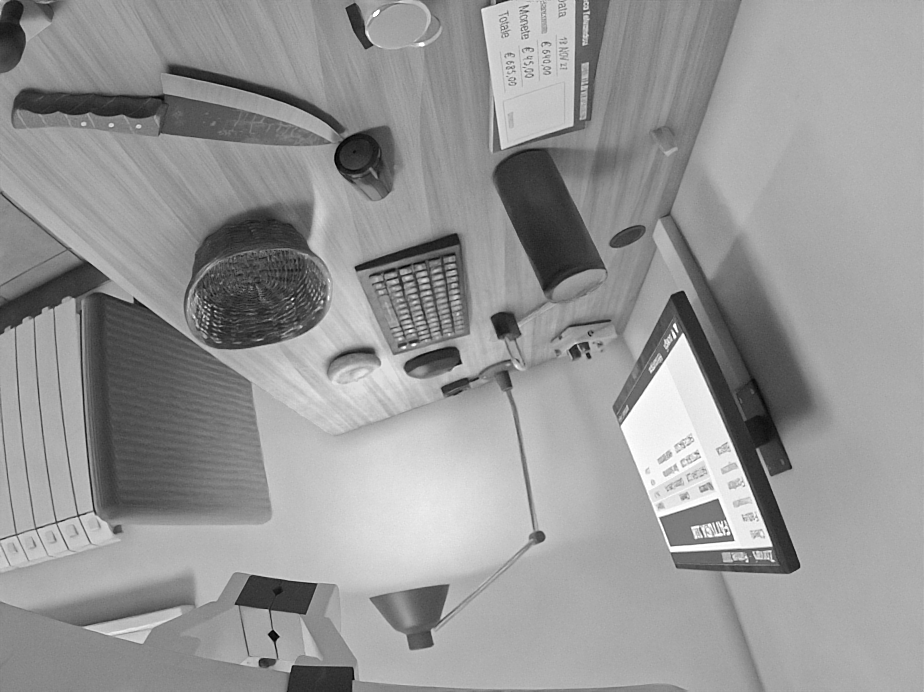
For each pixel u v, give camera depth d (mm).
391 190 623
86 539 1306
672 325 696
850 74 448
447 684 1255
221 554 1378
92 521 1301
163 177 517
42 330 1479
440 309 955
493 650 1277
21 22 298
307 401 1168
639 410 969
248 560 1371
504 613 1305
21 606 1334
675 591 1293
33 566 1374
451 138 626
